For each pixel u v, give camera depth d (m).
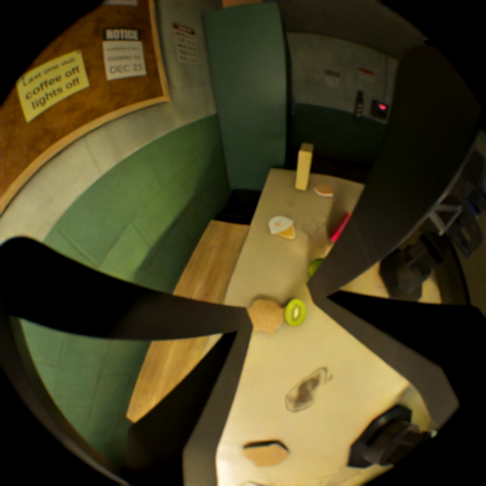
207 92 0.657
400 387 0.122
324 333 0.280
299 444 0.108
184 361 0.479
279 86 0.605
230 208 1.188
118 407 0.276
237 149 1.024
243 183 1.249
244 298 0.359
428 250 0.211
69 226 0.248
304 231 0.472
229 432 0.150
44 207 0.163
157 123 0.454
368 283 0.334
